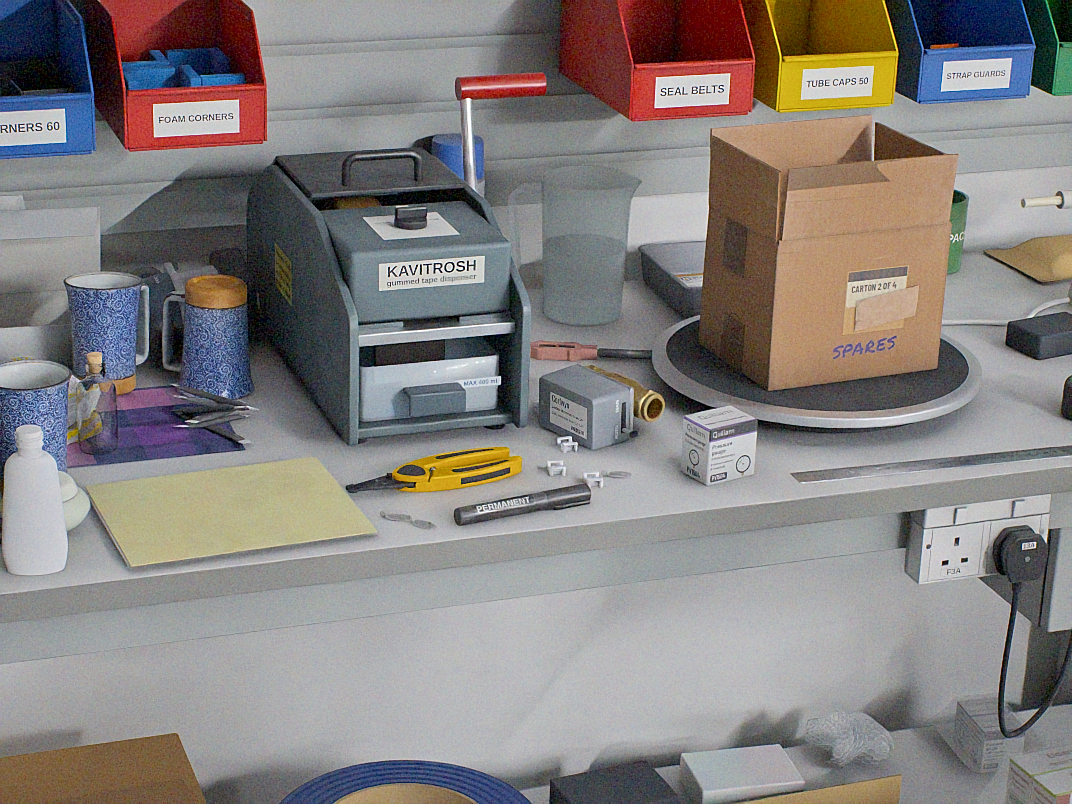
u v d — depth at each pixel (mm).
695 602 3175
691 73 2584
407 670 3059
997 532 2372
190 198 2687
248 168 2698
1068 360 2666
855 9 2745
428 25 2710
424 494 2252
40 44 2554
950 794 3078
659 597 3152
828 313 2430
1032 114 3033
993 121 3017
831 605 3255
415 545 2144
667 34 2804
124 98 2378
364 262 2294
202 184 2681
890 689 3344
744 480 2309
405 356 2424
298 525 2157
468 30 2729
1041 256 2976
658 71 2569
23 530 2040
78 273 2595
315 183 2453
